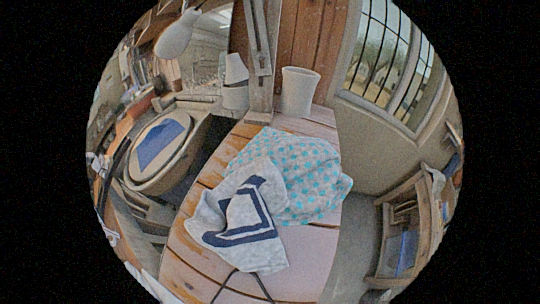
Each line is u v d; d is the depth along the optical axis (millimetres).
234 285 89
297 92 314
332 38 235
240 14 213
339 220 179
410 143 366
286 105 364
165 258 78
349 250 585
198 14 75
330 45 260
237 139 292
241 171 211
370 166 637
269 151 231
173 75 493
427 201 202
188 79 403
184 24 80
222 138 858
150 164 234
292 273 116
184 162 310
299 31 252
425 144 287
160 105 402
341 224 751
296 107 354
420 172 355
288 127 339
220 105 384
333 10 137
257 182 169
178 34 96
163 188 253
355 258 520
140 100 327
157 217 566
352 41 250
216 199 176
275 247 139
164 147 283
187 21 77
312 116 395
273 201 179
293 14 198
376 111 437
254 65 230
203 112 471
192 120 462
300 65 361
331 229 169
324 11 156
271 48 200
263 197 182
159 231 288
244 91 338
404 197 615
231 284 90
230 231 122
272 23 147
